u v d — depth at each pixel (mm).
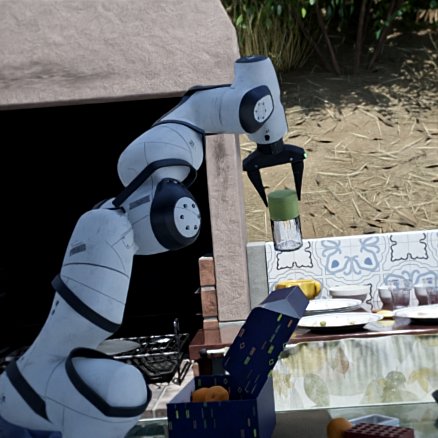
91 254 1358
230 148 2783
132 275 3255
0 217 3271
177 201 1428
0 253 3274
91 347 1390
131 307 3258
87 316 1327
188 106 1760
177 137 1533
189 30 2733
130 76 2742
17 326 3292
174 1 2759
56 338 1334
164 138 1517
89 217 1394
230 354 1852
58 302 1348
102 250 1363
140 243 1455
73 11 2771
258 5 4653
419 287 2906
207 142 2786
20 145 3262
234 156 2784
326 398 2308
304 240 3136
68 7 2775
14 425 2061
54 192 3261
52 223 3264
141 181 1466
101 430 1260
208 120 1764
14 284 3275
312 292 2922
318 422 2135
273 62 4337
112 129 3246
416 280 3040
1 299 3205
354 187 3660
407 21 5009
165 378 2697
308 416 2202
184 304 3251
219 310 2797
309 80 4521
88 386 1250
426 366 2297
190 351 2347
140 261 3257
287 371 2304
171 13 2750
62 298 1345
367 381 2306
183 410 1879
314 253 3053
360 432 1858
